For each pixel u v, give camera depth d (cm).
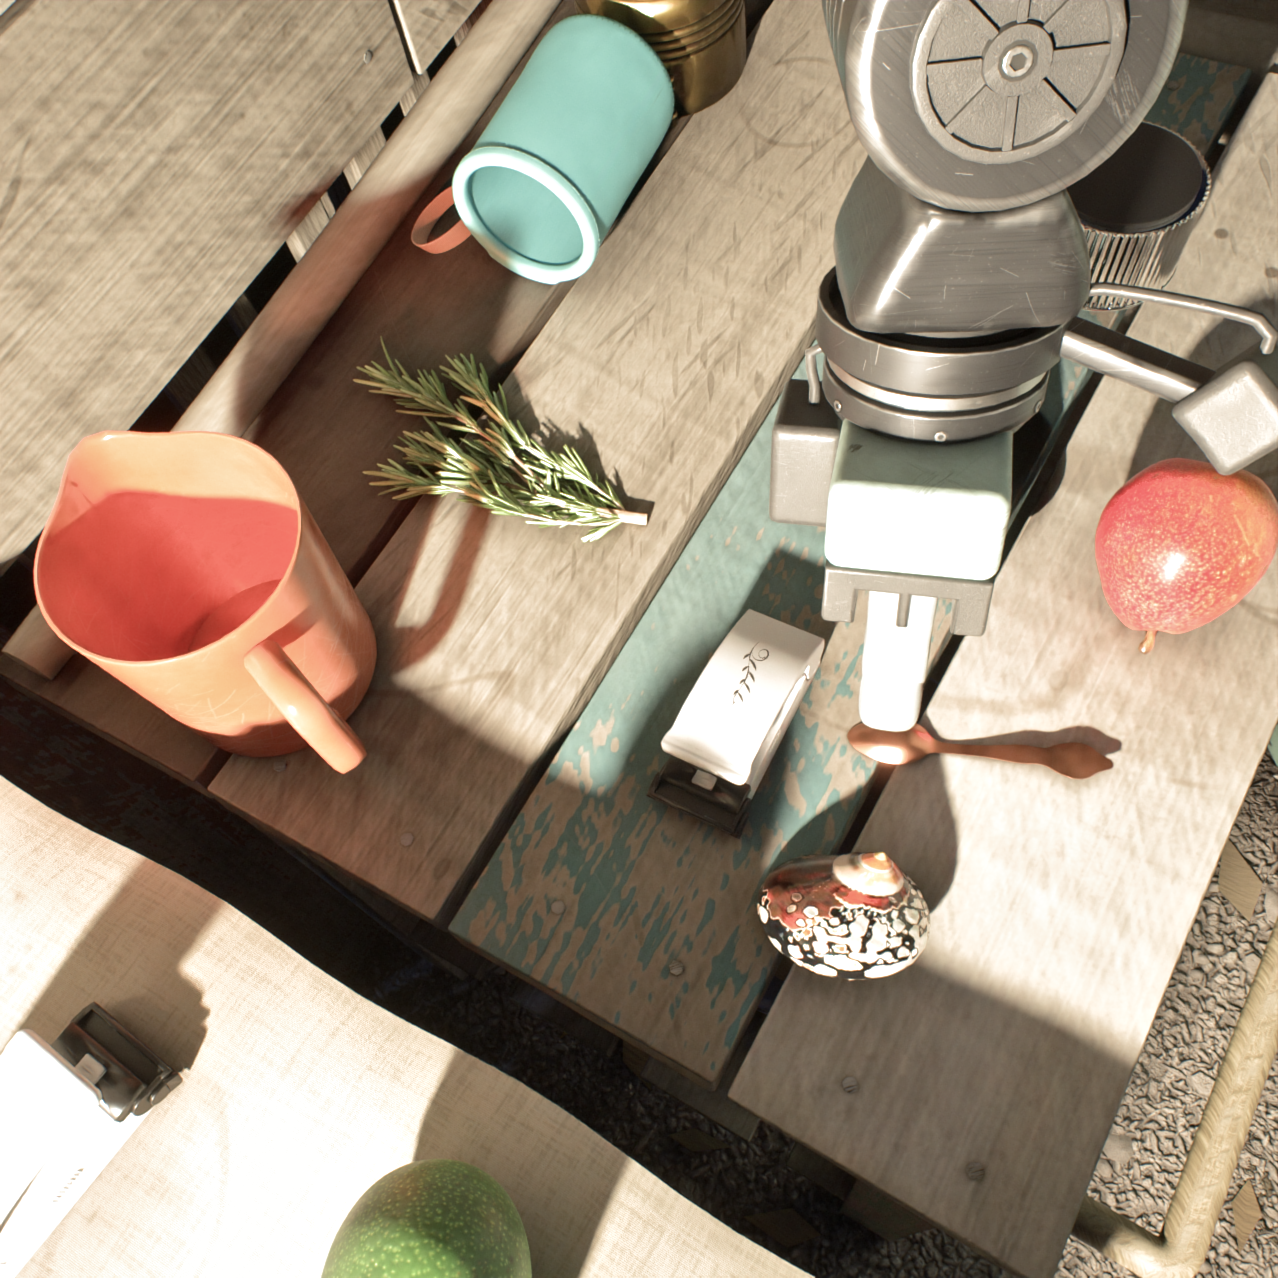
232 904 106.7
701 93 78.0
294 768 63.0
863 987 55.2
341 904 125.0
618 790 60.4
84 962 51.1
